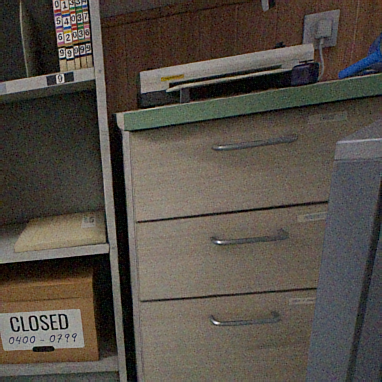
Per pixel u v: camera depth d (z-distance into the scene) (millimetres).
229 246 784
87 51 884
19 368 1227
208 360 889
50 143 1289
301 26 1102
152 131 719
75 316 1154
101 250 1047
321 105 674
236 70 899
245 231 769
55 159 1307
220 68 901
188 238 787
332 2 1073
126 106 1231
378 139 328
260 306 825
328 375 422
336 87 641
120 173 1182
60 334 1185
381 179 335
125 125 700
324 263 387
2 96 973
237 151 716
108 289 1465
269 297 815
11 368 1233
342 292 385
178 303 844
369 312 678
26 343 1216
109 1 1138
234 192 744
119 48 1173
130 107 1231
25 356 1235
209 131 708
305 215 744
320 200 732
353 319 387
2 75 1227
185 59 1164
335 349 408
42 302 1152
